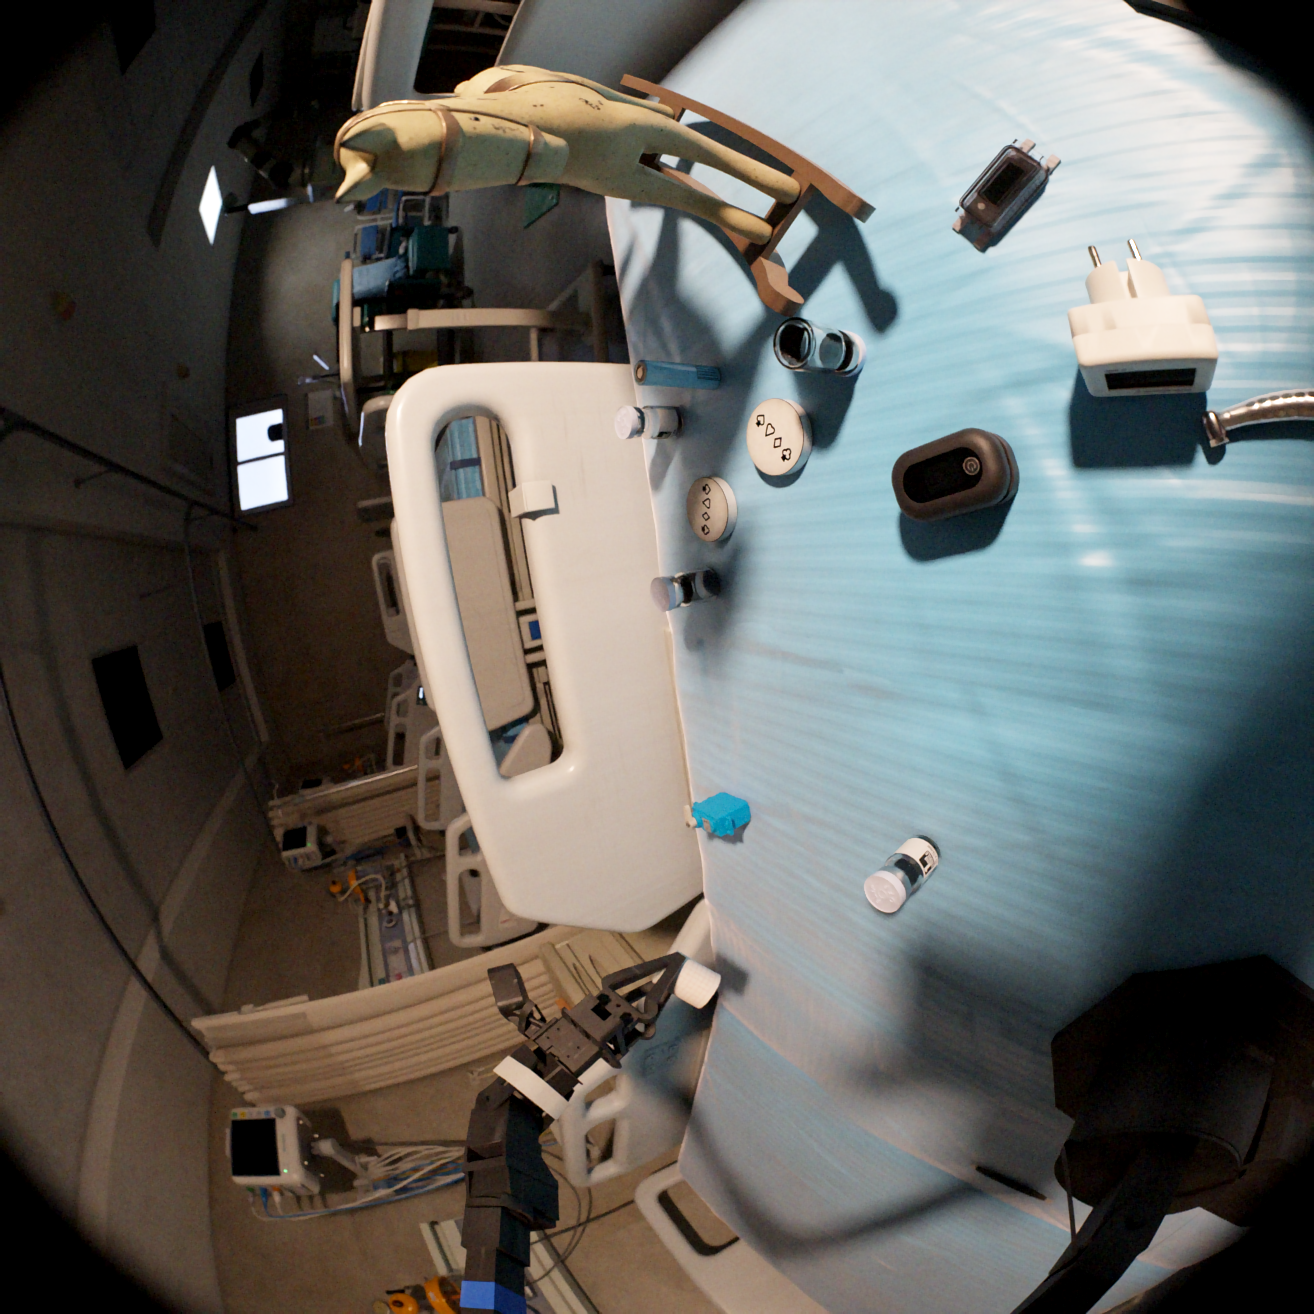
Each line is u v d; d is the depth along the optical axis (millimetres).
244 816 2384
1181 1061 67
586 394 456
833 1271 247
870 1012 322
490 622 1376
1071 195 97
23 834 478
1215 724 109
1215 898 96
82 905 653
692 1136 605
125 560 1590
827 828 338
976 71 88
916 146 142
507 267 2253
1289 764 72
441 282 3102
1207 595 108
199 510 2577
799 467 285
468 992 1173
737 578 369
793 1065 450
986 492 168
